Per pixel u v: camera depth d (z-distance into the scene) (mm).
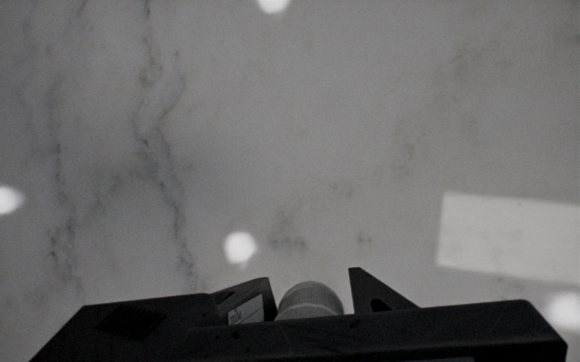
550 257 232
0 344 326
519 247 235
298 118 262
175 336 52
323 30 256
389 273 253
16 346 322
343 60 254
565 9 225
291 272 268
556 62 227
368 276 95
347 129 255
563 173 229
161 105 284
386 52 248
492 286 240
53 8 302
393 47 247
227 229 277
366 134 253
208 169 278
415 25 244
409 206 249
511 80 233
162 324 55
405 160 248
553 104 229
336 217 259
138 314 59
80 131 300
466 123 239
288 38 262
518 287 236
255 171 271
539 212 232
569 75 226
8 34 312
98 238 301
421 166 246
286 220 267
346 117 255
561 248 231
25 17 308
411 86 246
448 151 242
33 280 316
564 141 228
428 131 244
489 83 236
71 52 300
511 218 236
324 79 258
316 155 261
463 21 238
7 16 311
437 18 241
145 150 289
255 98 268
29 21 307
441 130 243
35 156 311
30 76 309
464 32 238
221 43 272
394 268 252
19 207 316
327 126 258
